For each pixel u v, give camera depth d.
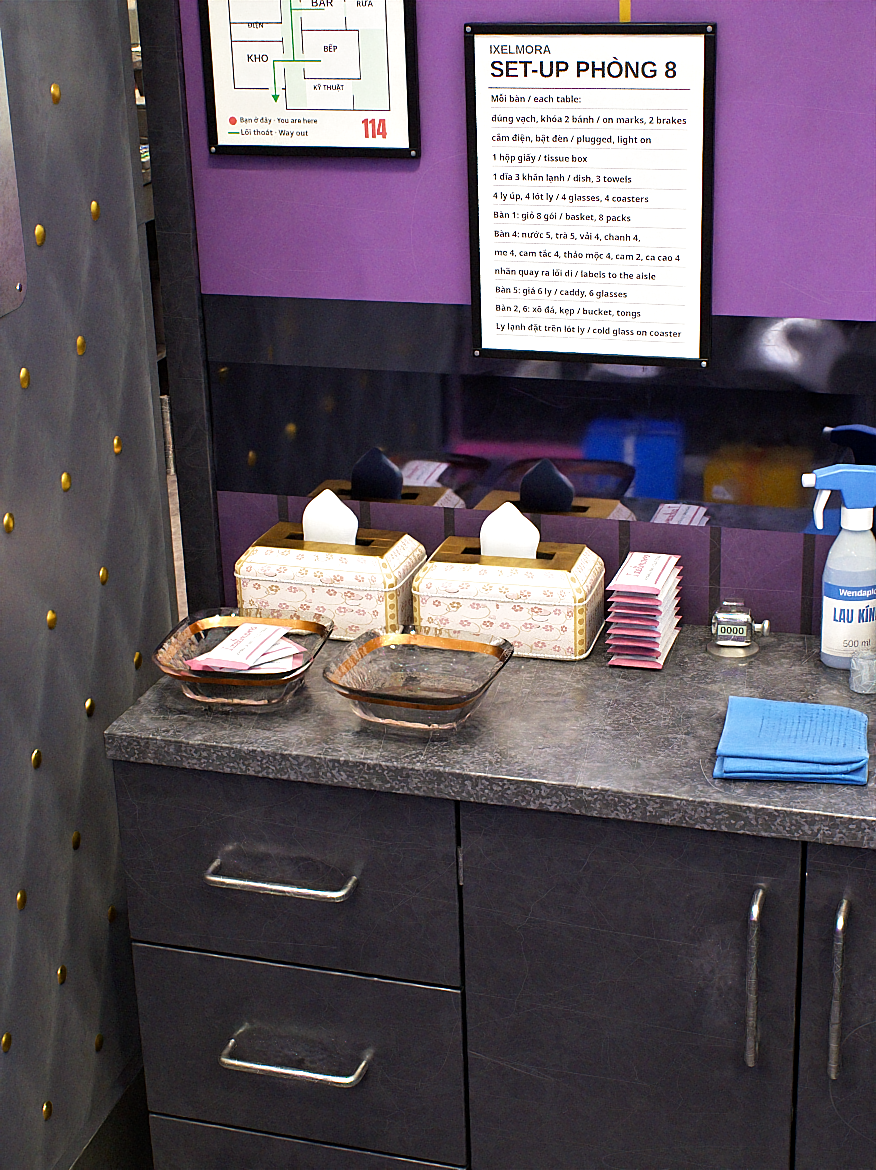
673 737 2.103
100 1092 2.445
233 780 2.147
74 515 2.266
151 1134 2.366
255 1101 2.298
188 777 2.164
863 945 1.985
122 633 2.414
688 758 2.056
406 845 2.109
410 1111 2.234
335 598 2.359
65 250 2.192
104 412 2.324
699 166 2.189
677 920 2.041
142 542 2.450
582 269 2.271
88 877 2.368
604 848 2.037
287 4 2.266
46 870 2.250
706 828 1.981
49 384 2.177
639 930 2.059
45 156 2.136
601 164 2.221
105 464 2.329
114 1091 2.495
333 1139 2.283
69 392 2.227
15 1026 2.210
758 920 1.968
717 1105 2.106
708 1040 2.081
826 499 2.196
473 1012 2.160
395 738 2.123
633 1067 2.122
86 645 2.314
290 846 2.155
